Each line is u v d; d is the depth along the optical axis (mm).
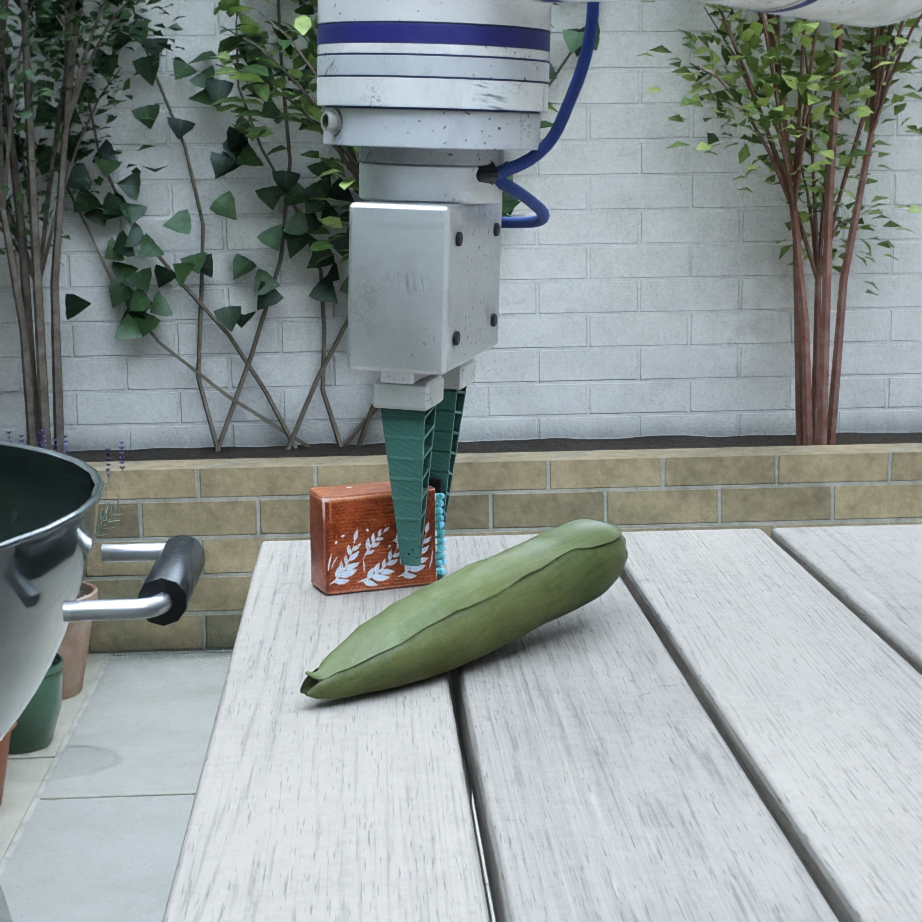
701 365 3763
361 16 688
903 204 3731
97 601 789
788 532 869
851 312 3764
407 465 733
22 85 3568
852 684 616
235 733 571
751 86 3395
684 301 3736
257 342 3655
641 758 543
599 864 461
